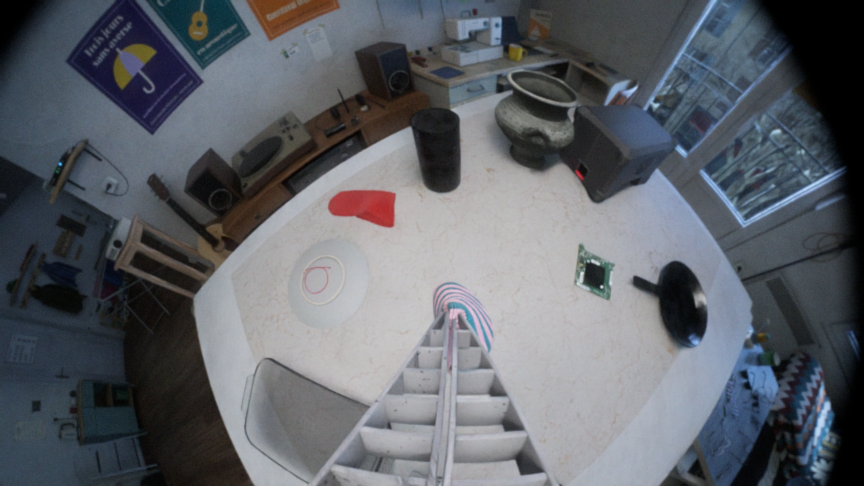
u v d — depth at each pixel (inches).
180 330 68.49
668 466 9.50
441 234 21.13
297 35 25.58
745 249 18.79
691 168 26.35
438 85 35.18
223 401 21.45
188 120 26.89
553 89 13.56
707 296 12.23
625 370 14.15
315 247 22.98
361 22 28.41
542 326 17.32
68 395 35.73
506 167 21.79
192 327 66.76
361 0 23.46
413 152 24.53
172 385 63.28
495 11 31.94
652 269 15.38
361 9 25.44
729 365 9.28
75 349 48.55
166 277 81.07
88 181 17.46
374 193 23.30
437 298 8.79
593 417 13.98
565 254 18.29
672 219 15.56
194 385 60.33
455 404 2.88
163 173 31.02
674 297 13.69
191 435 55.69
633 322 14.98
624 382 13.89
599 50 28.34
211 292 25.96
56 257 45.11
